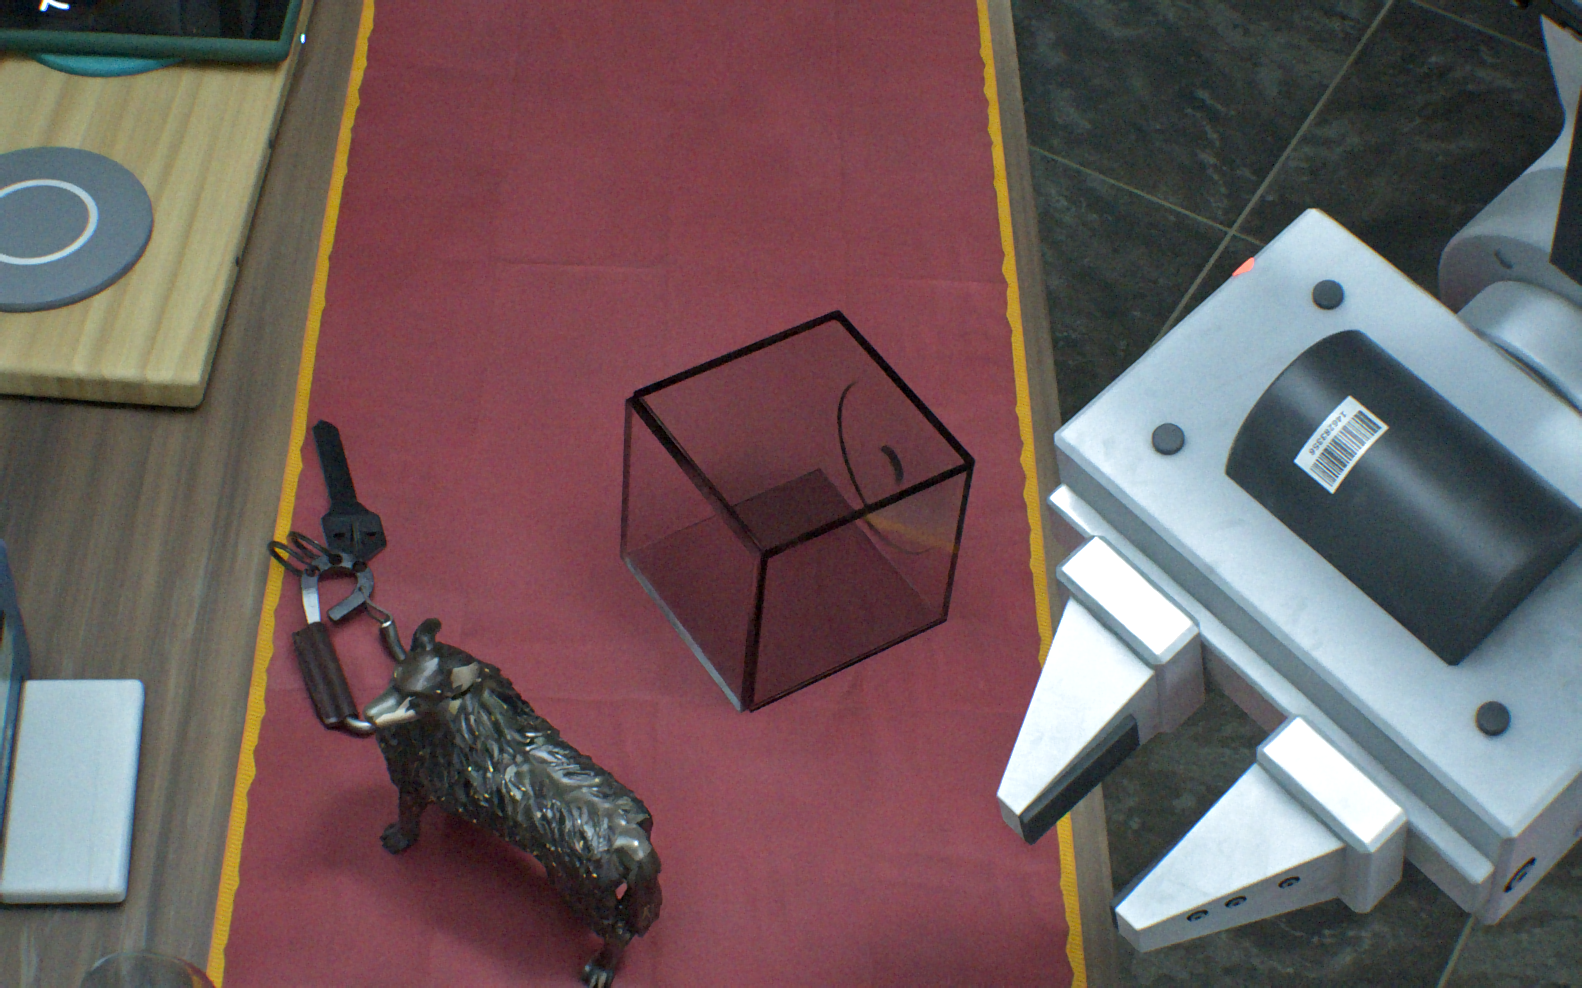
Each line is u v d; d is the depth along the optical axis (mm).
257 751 792
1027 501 884
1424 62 2327
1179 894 454
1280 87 2284
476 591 841
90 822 757
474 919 756
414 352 913
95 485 862
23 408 883
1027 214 986
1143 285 2093
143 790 780
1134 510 474
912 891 773
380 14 1042
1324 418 456
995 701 824
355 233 953
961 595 853
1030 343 938
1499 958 1674
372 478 871
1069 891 778
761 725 812
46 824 755
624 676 821
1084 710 471
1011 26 1066
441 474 875
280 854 767
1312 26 2350
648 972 748
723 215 972
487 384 905
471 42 1034
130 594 831
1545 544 438
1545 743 437
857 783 799
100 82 977
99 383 876
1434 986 1657
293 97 1005
